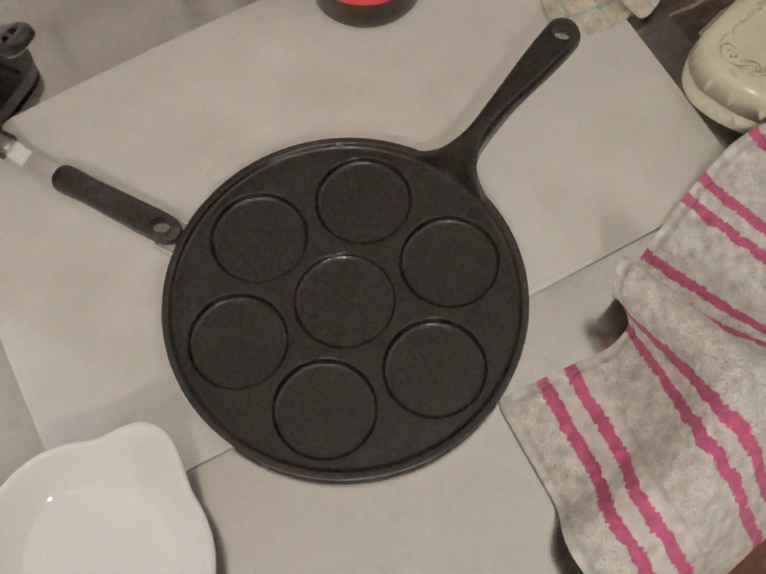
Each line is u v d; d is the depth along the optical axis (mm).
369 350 716
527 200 766
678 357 654
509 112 754
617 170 774
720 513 628
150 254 753
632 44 817
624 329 731
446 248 748
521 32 821
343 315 729
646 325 676
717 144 782
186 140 788
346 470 684
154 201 769
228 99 801
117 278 747
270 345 723
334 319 728
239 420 698
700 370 632
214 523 684
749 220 757
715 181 763
